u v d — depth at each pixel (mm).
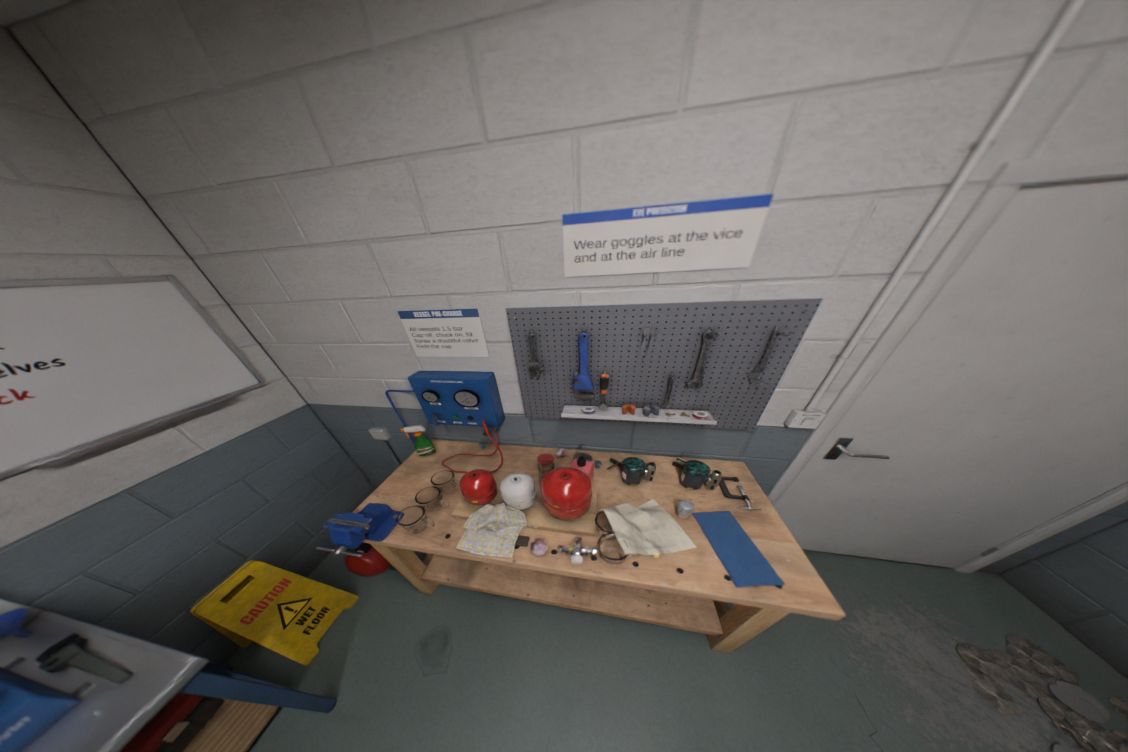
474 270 901
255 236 963
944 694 1021
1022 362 788
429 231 855
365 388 1352
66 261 821
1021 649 1114
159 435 1011
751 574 769
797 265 740
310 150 775
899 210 640
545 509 987
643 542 845
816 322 817
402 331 1102
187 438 1080
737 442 1149
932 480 1095
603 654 1180
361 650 1241
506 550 871
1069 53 485
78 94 791
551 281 879
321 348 1240
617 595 1206
